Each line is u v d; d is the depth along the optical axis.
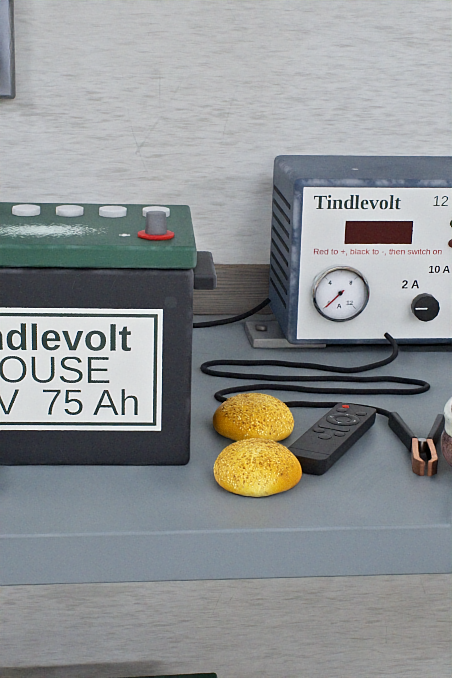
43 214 1.219
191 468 1.173
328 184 1.428
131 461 1.170
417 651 1.833
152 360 1.143
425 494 1.132
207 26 1.550
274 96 1.582
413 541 1.077
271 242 1.591
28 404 1.149
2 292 1.118
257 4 1.548
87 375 1.144
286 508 1.098
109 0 1.529
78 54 1.543
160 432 1.163
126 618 1.769
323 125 1.599
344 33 1.569
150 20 1.541
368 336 1.484
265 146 1.599
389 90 1.595
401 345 1.533
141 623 1.774
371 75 1.587
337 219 1.440
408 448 1.224
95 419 1.156
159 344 1.139
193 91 1.570
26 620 1.754
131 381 1.147
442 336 1.494
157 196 1.603
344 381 1.407
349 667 1.829
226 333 1.560
